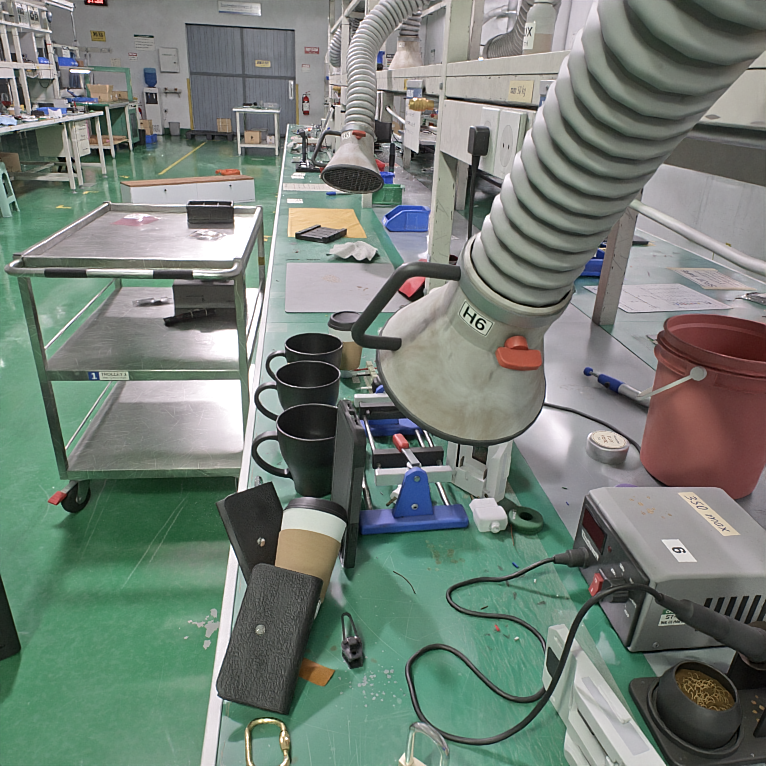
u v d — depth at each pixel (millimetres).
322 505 607
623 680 554
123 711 1368
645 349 1285
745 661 487
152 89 13784
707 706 492
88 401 2641
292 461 737
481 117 898
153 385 2443
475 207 2737
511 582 659
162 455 1998
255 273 4484
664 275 1829
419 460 745
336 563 673
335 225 2257
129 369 1784
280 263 1761
